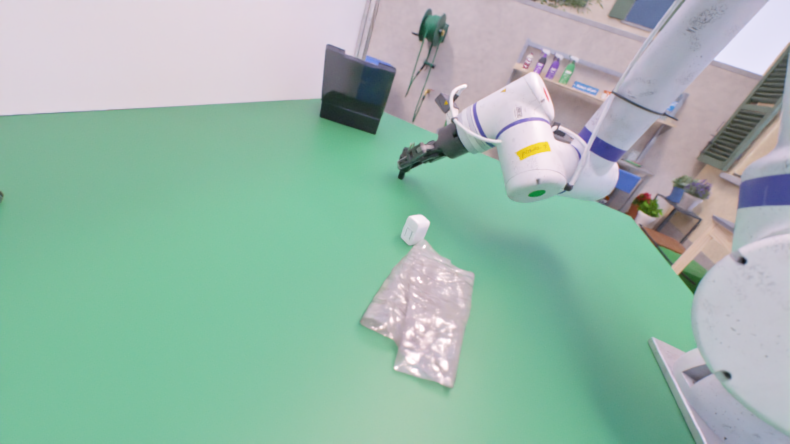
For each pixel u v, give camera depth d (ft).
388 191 2.413
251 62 2.976
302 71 3.688
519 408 1.163
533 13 11.263
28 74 1.694
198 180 1.742
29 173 1.382
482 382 1.208
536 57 11.693
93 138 1.764
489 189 3.240
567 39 11.189
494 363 1.306
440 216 2.331
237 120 2.659
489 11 11.695
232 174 1.907
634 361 1.610
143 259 1.193
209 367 0.944
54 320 0.918
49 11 1.662
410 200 2.401
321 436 0.884
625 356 1.622
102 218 1.298
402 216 2.142
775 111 8.929
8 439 0.689
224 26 2.576
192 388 0.883
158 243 1.280
